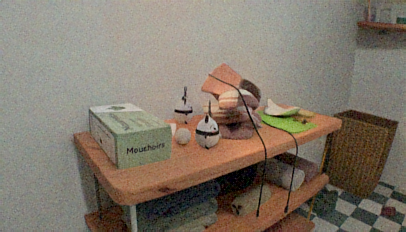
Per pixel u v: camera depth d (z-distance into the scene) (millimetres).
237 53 939
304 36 1221
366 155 1444
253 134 698
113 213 694
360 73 1777
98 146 539
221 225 688
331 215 1321
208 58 856
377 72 1671
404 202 1409
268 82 1104
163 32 723
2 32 451
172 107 809
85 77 609
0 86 476
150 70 727
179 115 728
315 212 1321
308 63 1304
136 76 703
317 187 921
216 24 842
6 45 465
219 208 769
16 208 549
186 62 802
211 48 853
